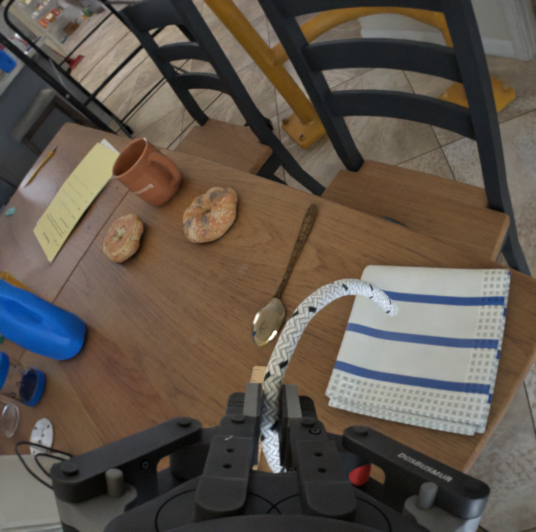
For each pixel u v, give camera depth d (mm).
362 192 940
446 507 111
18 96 2699
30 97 2763
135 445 131
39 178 1249
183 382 545
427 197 845
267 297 538
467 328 380
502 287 369
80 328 690
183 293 622
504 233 729
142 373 593
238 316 548
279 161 1251
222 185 691
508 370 349
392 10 1390
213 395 511
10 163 2845
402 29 1750
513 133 1317
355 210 528
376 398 393
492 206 757
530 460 876
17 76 2635
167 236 707
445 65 592
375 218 506
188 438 143
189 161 780
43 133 2933
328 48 737
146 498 128
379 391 396
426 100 696
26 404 689
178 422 147
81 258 841
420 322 410
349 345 425
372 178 943
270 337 503
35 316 637
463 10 474
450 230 784
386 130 1636
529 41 1341
